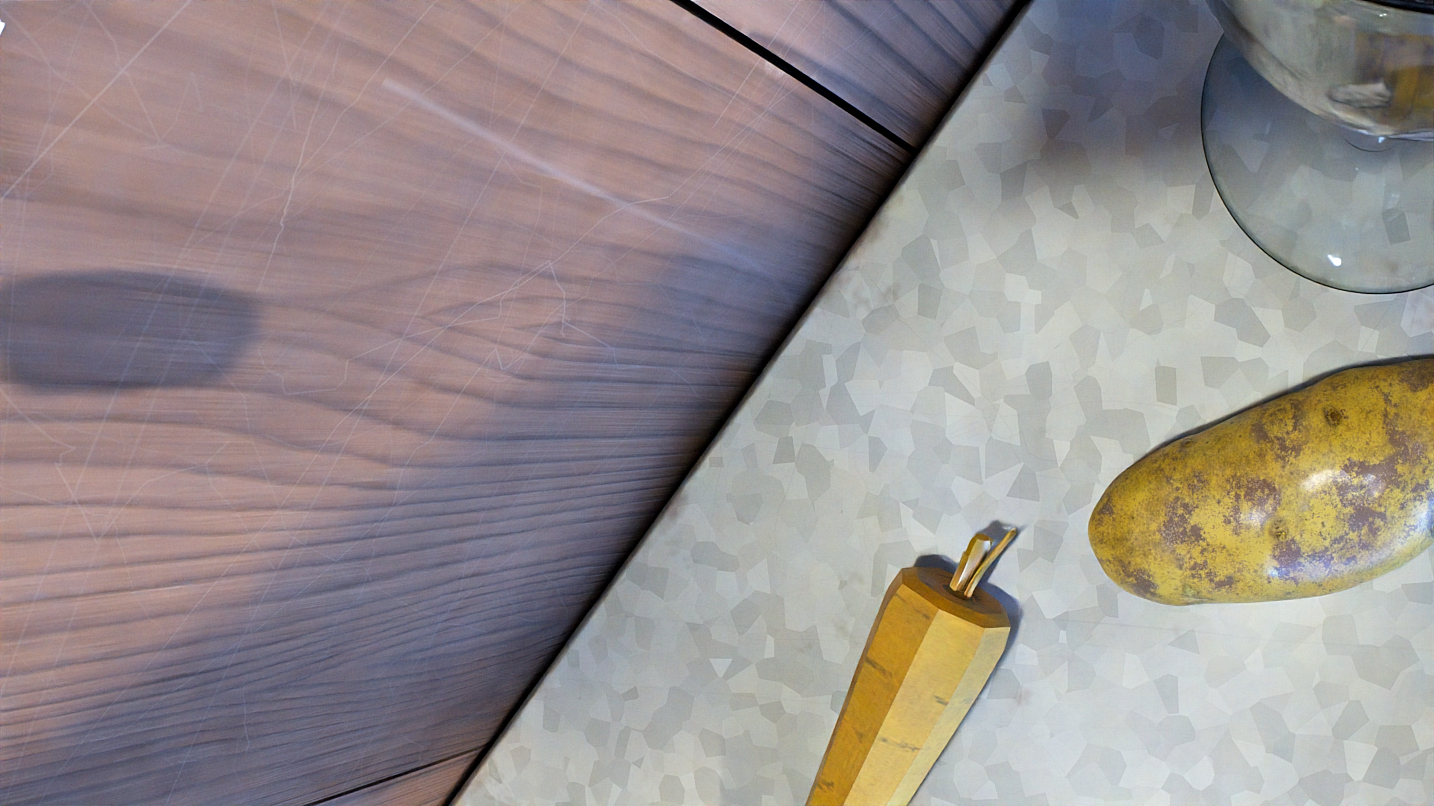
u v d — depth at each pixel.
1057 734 0.299
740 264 0.293
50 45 0.124
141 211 0.151
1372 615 0.263
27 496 0.167
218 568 0.216
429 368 0.226
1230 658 0.279
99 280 0.153
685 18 0.211
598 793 0.362
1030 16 0.302
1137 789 0.289
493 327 0.233
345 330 0.200
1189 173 0.284
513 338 0.241
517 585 0.322
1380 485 0.234
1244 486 0.247
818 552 0.330
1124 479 0.269
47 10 0.121
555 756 0.369
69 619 0.192
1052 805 0.299
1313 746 0.269
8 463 0.160
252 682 0.252
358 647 0.278
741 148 0.257
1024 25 0.303
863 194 0.318
